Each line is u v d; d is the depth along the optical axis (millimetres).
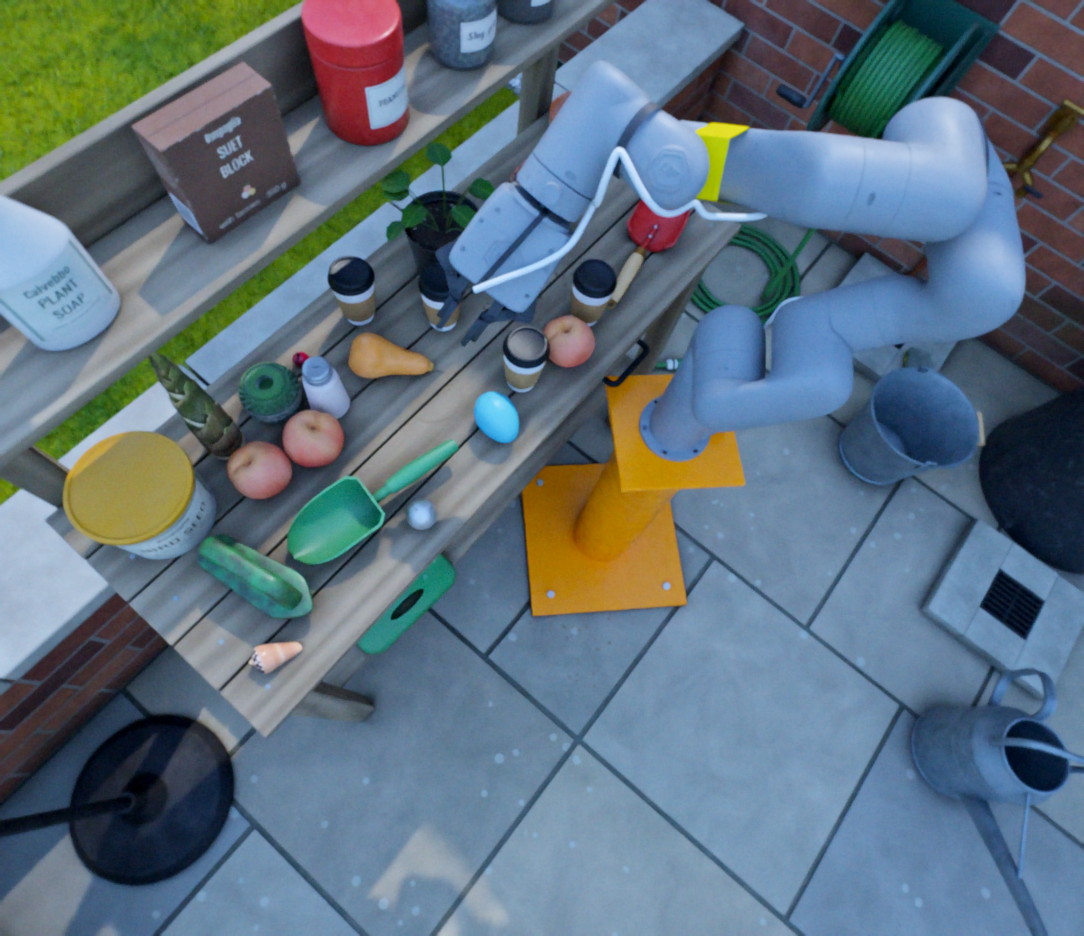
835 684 1716
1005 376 2133
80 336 612
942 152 610
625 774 1589
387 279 1073
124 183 650
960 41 1415
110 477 796
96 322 615
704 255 1153
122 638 1413
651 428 1147
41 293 553
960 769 1515
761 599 1782
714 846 1550
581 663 1676
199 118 585
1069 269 1855
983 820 1482
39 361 613
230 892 1427
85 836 1412
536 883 1488
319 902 1436
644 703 1654
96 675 1426
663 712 1650
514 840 1515
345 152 740
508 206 670
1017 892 1339
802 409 820
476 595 1715
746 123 2175
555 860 1508
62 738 1487
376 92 688
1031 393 2118
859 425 1832
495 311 738
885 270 2198
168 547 837
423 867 1479
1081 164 1664
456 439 981
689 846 1544
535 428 999
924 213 617
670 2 1948
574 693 1647
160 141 571
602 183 624
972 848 1601
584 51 1834
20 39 2394
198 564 879
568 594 1725
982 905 1556
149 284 655
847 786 1626
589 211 681
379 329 1037
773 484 1912
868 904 1535
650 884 1508
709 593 1775
